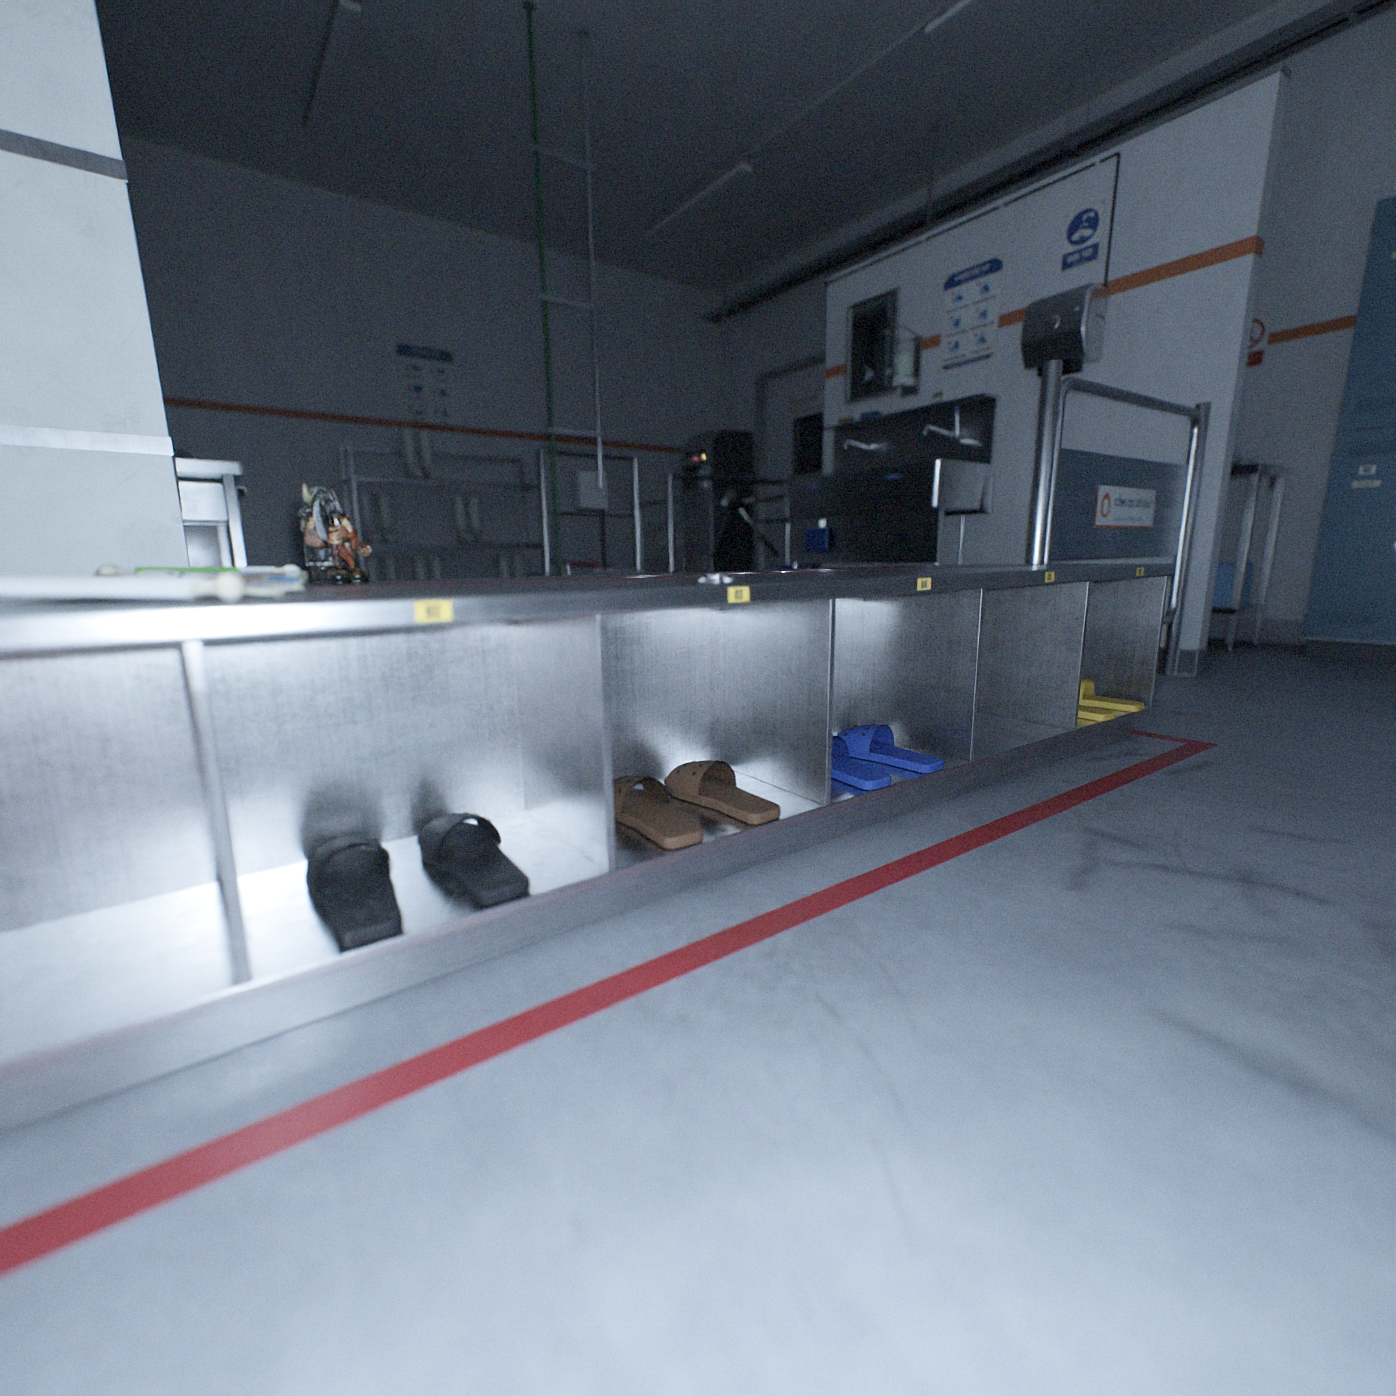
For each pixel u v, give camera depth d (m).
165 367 4.476
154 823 0.839
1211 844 1.164
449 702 1.022
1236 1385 0.418
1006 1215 0.521
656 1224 0.516
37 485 1.020
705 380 6.836
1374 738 1.793
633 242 5.685
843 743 1.315
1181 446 2.626
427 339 5.333
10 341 0.984
